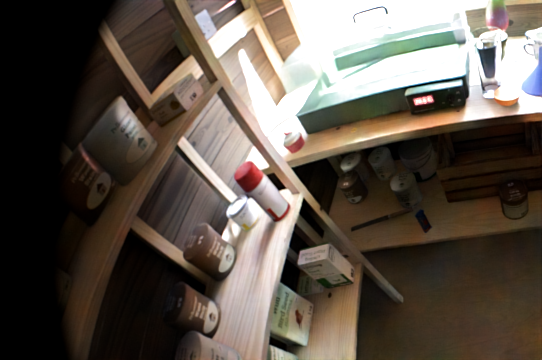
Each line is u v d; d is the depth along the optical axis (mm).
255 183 545
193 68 471
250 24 668
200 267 496
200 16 422
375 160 1293
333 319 928
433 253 1538
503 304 1396
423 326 1340
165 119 314
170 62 397
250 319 516
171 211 467
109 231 189
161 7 302
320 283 947
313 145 746
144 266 371
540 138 1539
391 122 770
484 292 1427
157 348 369
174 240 476
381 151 1323
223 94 411
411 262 1512
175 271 470
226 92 411
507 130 1373
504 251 1538
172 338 423
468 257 1523
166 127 317
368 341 1295
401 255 1534
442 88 713
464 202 1301
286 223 652
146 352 334
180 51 406
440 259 1519
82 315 119
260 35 749
